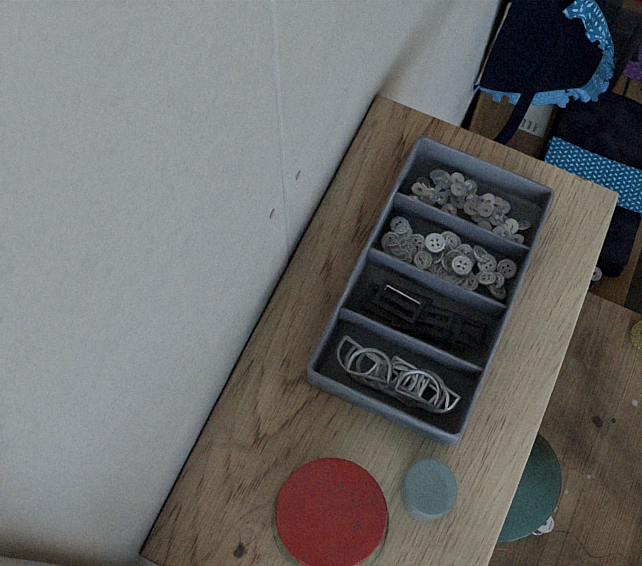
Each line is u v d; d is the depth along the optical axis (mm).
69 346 273
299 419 524
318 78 444
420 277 547
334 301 557
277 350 542
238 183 384
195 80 284
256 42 327
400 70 690
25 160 201
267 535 494
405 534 497
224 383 532
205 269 390
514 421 526
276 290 559
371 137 609
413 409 525
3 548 283
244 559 488
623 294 1517
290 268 566
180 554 488
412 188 581
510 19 1377
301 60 398
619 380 1325
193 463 511
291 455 515
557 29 1397
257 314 543
